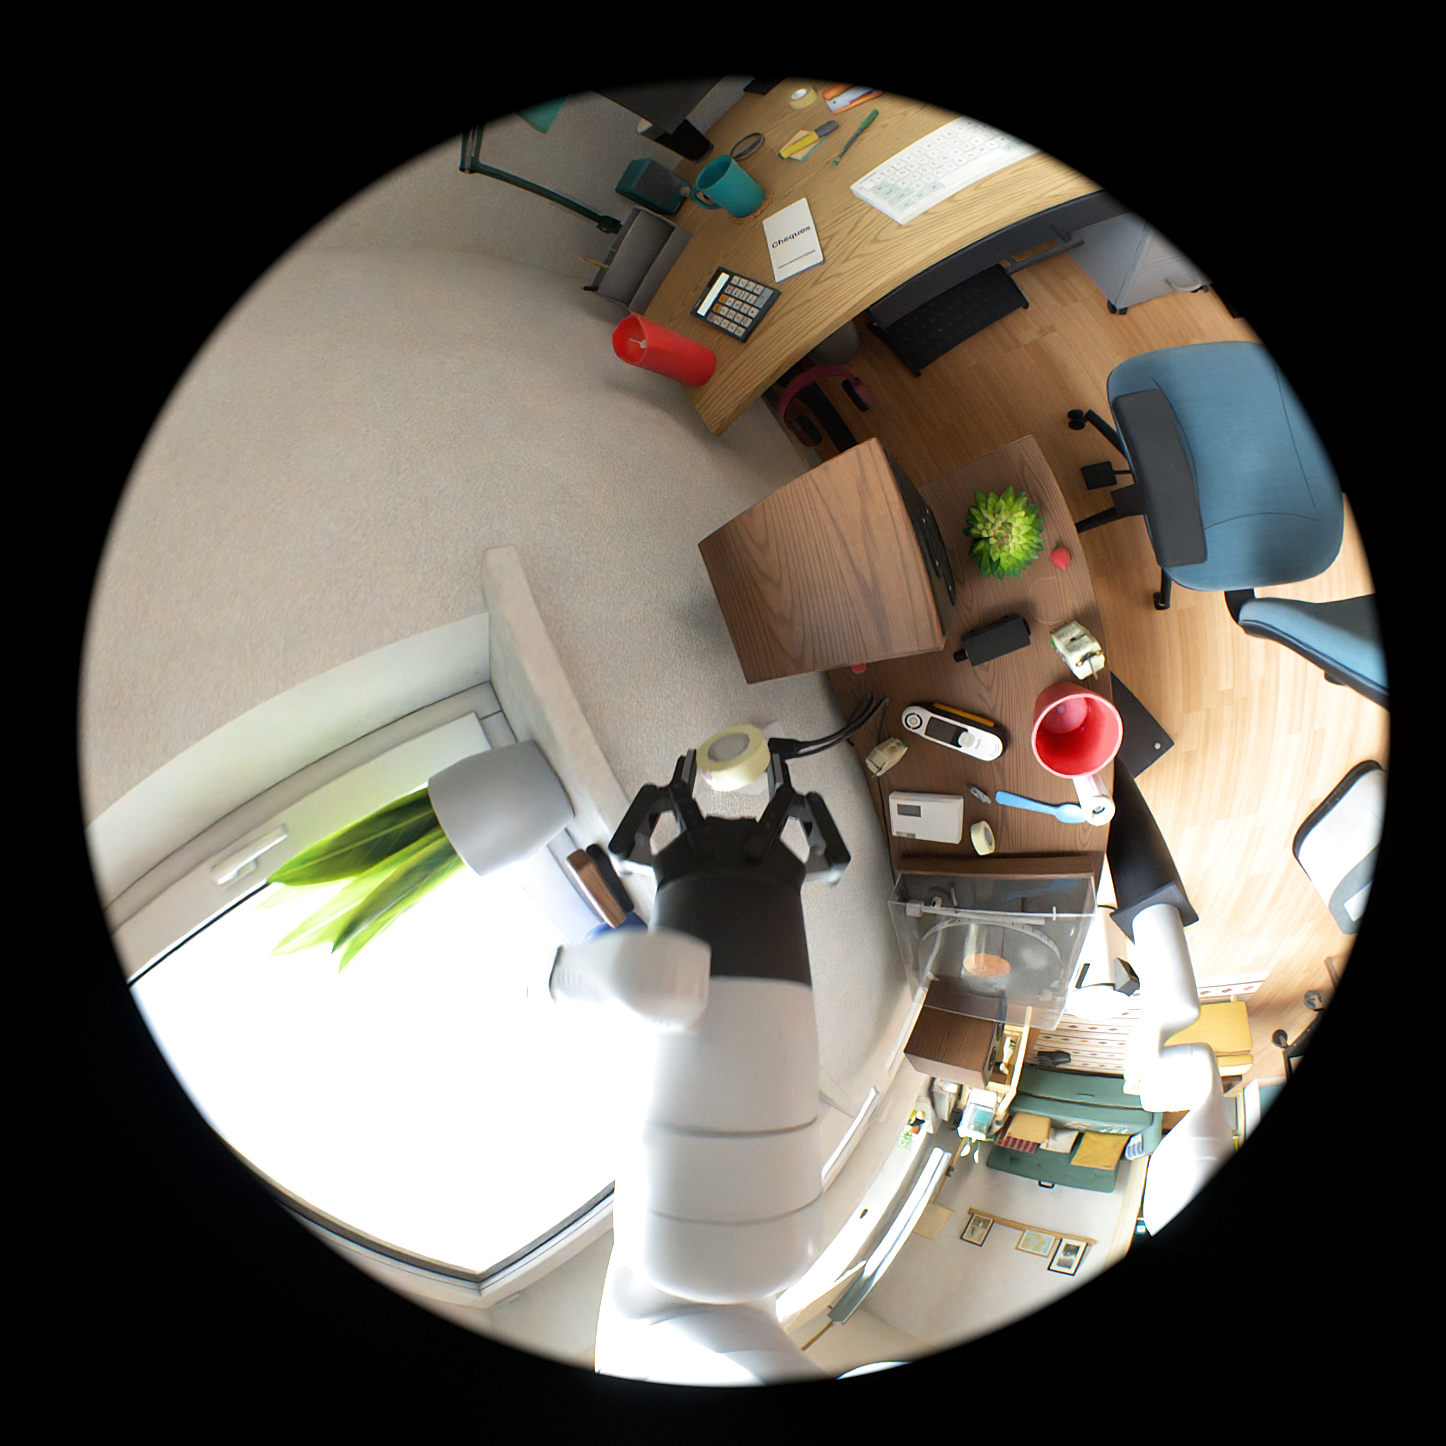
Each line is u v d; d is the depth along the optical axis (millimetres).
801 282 197
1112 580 481
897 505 161
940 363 481
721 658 408
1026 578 271
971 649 323
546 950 81
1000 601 305
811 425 485
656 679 338
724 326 286
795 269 182
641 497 359
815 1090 65
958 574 327
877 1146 637
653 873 153
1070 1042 895
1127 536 398
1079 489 439
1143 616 445
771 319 257
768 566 244
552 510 274
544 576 265
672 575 375
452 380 175
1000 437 512
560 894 376
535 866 362
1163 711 468
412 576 178
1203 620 301
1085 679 261
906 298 173
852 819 569
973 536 250
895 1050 995
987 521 229
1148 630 446
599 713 288
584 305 310
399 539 167
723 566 272
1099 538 461
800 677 524
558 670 213
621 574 325
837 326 233
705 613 402
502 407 226
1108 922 656
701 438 473
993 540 229
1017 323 267
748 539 243
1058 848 346
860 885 561
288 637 102
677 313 311
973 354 407
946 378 501
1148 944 194
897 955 663
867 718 353
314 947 91
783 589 245
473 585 217
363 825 165
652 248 203
